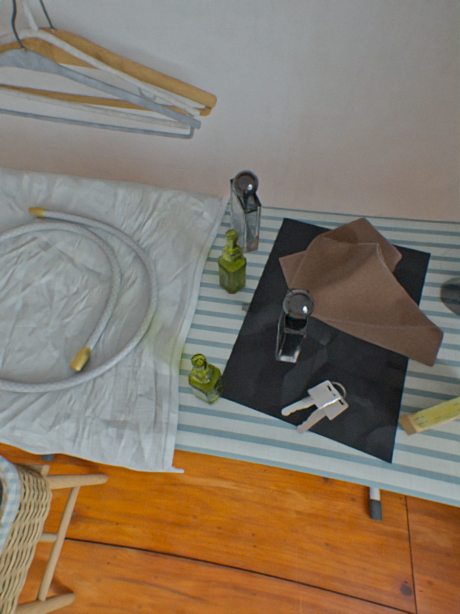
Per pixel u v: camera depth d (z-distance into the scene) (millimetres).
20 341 526
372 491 1201
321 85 638
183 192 631
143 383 496
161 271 568
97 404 485
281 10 562
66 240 595
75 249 588
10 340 527
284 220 606
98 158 853
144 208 619
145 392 490
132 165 852
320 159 759
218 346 518
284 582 1136
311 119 690
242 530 1186
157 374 499
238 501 1216
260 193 862
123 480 1250
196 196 622
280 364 505
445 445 463
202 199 619
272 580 1138
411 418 447
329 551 1163
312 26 572
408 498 1217
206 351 516
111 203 619
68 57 597
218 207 612
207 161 806
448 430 470
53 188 633
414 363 504
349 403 482
